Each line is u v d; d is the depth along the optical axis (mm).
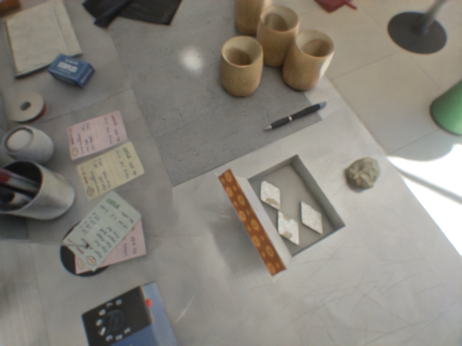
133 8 583
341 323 362
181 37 553
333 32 1736
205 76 515
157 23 569
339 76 1602
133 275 386
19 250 374
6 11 591
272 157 454
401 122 1482
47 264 392
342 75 1605
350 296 374
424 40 1682
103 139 468
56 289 379
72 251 385
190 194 431
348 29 1745
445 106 1389
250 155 456
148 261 393
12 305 324
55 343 355
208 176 442
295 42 431
